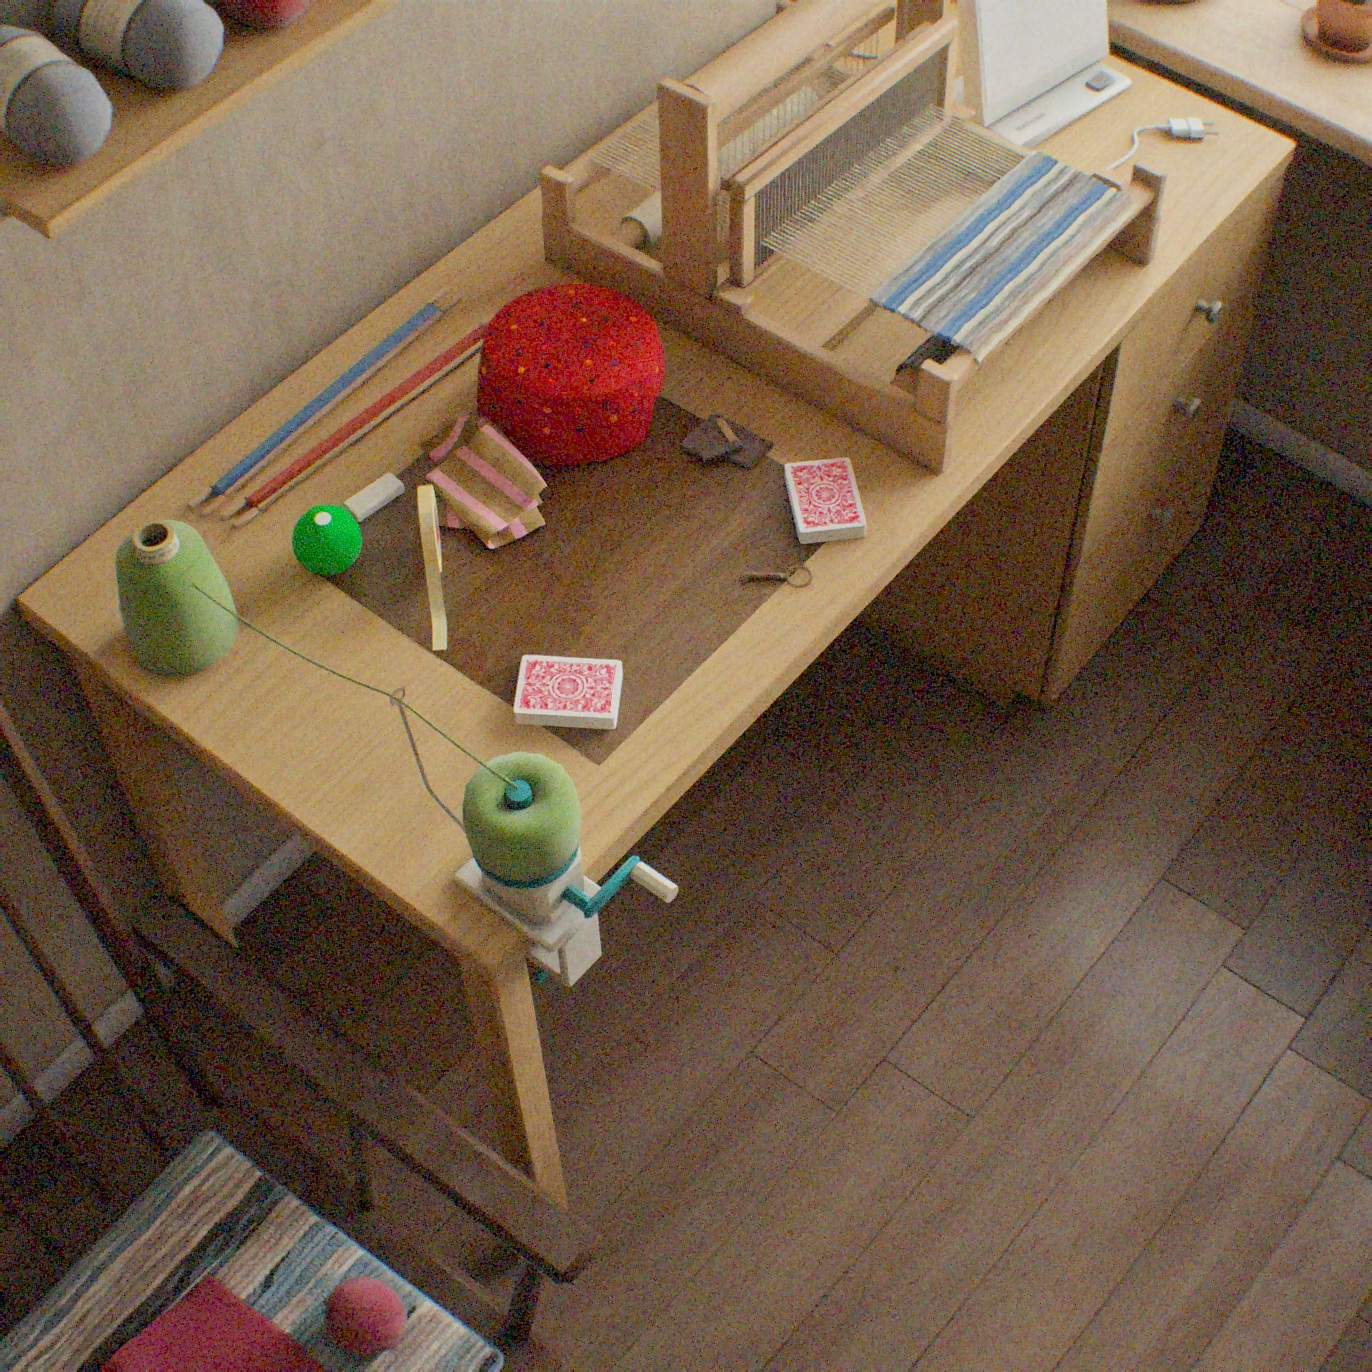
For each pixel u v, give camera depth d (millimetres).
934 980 2452
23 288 1687
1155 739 2663
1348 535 2877
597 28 2165
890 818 2597
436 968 2475
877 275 2100
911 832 2583
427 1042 2412
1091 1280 2204
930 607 2661
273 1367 1694
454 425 1987
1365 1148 2287
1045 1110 2340
